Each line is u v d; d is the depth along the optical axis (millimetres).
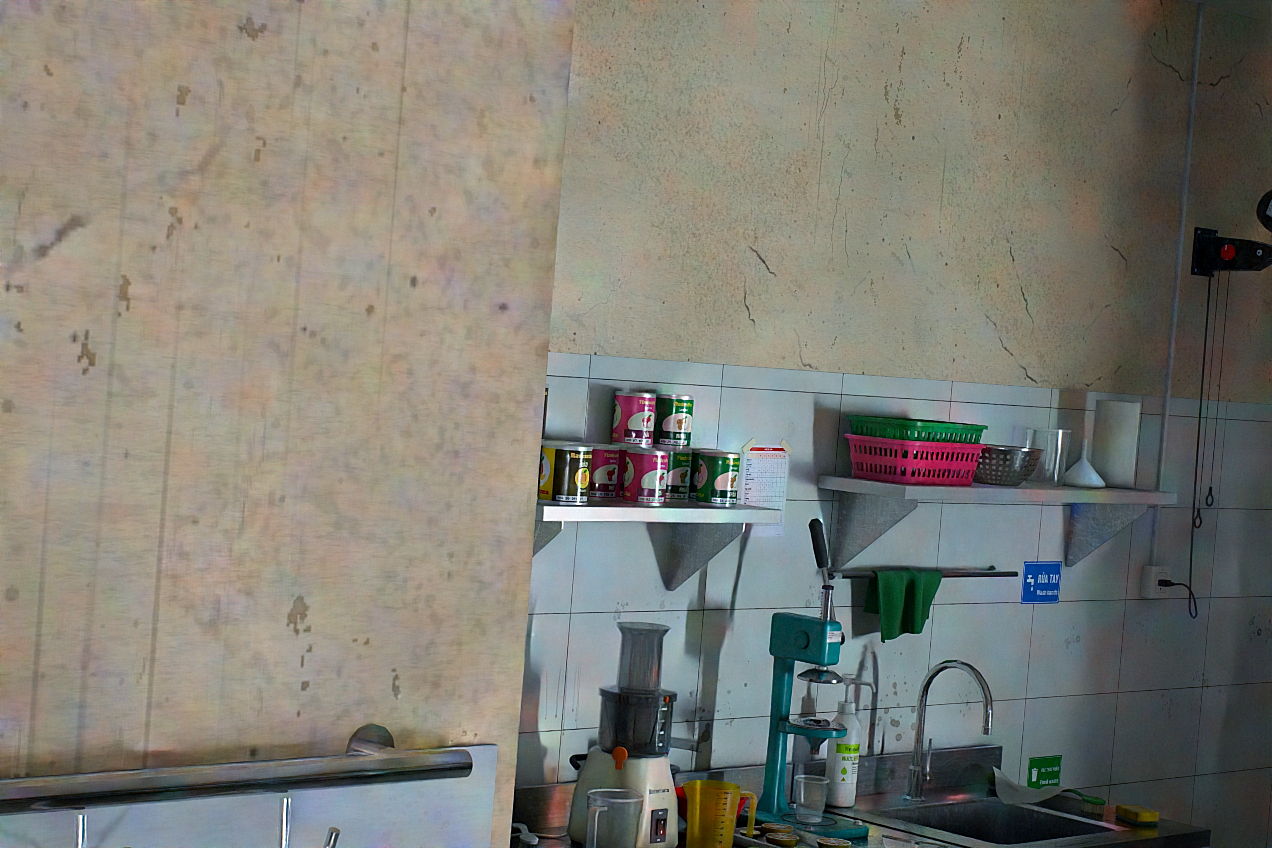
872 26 5784
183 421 1254
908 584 5926
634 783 4992
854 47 5747
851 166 5771
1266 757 7184
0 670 1194
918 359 5989
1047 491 5936
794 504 5720
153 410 1241
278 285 1287
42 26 1183
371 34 1316
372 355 1333
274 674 1305
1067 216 6348
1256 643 7101
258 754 1302
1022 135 6197
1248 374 6974
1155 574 6669
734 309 5541
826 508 5797
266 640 1299
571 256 5195
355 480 1331
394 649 1358
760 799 5503
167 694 1260
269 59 1273
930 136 5956
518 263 1398
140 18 1219
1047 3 6225
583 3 5164
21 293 1186
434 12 1344
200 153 1249
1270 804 7218
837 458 5810
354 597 1337
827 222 5729
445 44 1350
